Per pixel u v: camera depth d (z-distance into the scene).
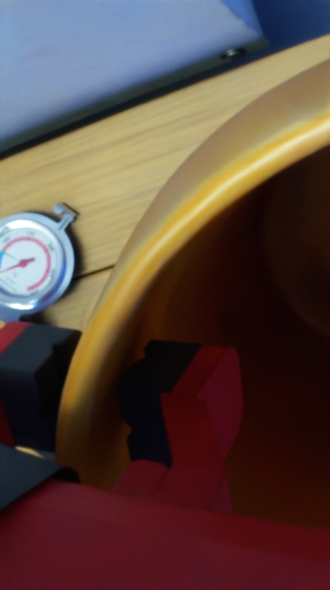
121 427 0.151
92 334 0.118
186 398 0.128
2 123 0.568
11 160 0.606
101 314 0.116
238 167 0.105
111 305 0.115
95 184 0.586
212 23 0.490
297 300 0.243
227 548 0.087
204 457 0.113
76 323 0.596
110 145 0.581
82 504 0.096
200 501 0.105
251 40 0.553
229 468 0.186
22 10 0.378
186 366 0.136
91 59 0.488
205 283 0.183
